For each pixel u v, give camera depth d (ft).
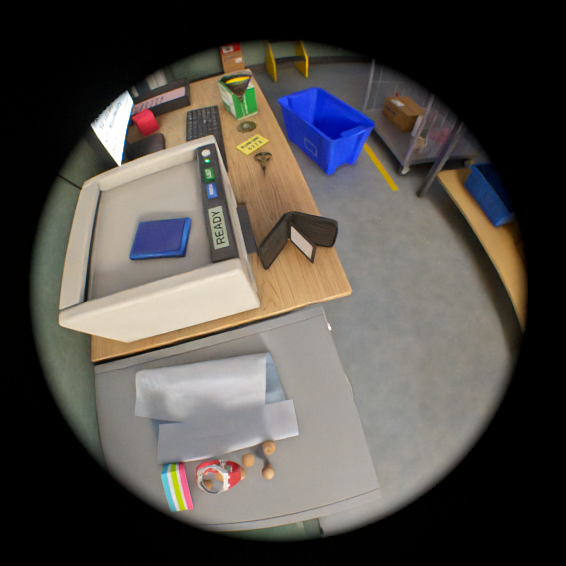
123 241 1.313
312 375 1.509
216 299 1.295
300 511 1.203
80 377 1.461
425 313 3.910
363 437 1.342
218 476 1.194
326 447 1.339
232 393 1.487
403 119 4.717
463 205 3.882
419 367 3.588
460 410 3.258
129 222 1.366
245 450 1.365
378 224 4.664
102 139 1.552
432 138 4.853
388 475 3.030
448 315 3.858
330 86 6.938
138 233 1.268
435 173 4.171
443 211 4.692
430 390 3.436
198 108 2.784
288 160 2.227
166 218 1.348
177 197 1.406
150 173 1.528
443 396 3.377
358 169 5.290
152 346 1.636
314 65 7.765
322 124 5.622
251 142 2.365
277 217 1.968
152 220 1.352
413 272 4.215
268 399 1.465
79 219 1.304
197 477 1.031
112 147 1.720
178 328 1.604
